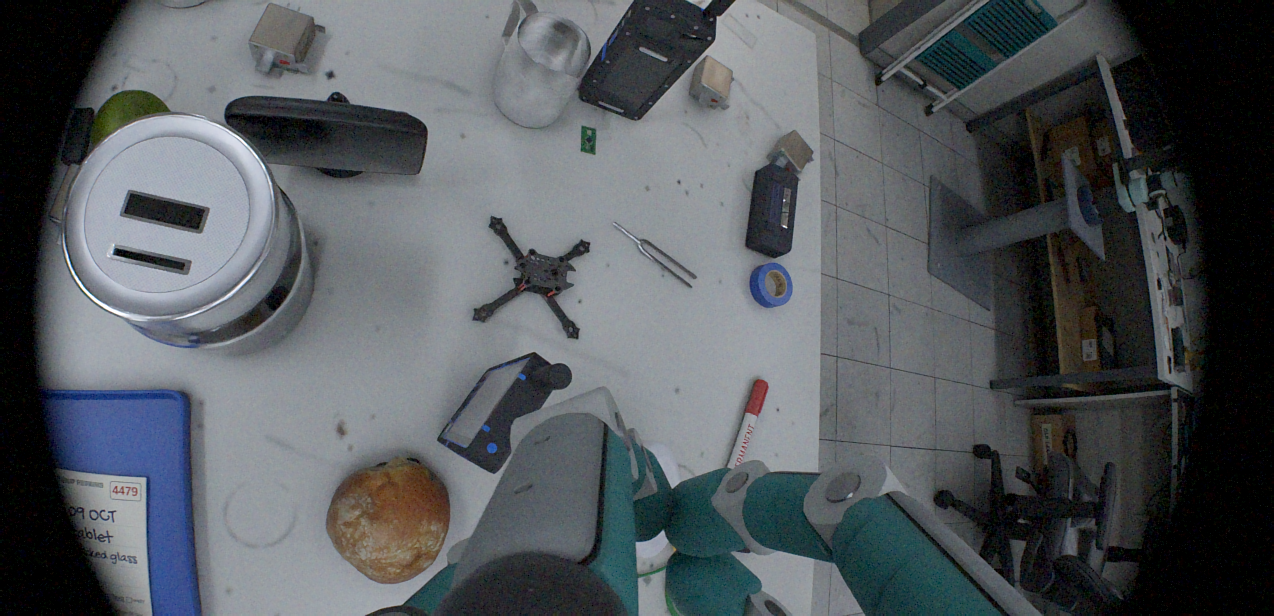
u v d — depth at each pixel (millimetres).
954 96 2258
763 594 130
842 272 1910
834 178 1985
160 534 351
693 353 600
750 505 111
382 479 400
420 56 516
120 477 342
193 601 340
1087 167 2207
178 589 349
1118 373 1755
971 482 2074
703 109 673
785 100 749
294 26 436
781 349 661
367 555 373
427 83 514
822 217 1913
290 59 437
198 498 371
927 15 1970
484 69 545
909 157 2255
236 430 393
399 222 480
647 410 561
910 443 1927
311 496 410
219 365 395
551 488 56
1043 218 1926
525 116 533
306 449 415
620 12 641
